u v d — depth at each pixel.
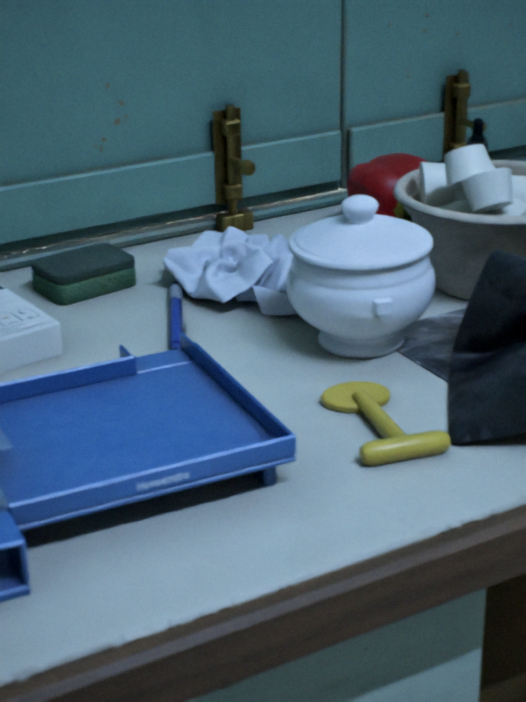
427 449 0.779
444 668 0.778
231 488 0.754
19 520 0.678
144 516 0.727
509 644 1.008
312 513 0.728
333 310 0.880
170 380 0.839
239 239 1.112
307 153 1.198
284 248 1.095
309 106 1.190
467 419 0.806
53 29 1.039
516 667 0.982
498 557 0.717
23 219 1.078
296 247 0.898
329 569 0.679
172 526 0.717
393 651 0.748
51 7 1.032
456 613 0.764
